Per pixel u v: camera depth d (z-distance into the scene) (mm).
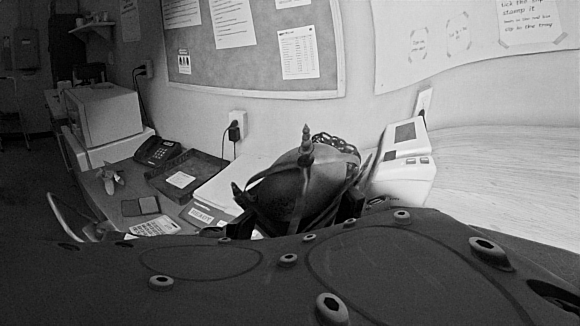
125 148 938
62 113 1202
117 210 457
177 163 792
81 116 857
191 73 958
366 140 316
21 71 2300
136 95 1082
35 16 2618
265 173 77
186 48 989
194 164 783
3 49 2195
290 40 604
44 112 2349
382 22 361
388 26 342
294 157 76
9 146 1660
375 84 350
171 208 479
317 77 518
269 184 72
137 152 864
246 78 727
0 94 1989
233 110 765
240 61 754
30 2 2604
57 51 2134
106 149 871
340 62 459
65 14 2295
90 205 858
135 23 1405
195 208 381
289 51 603
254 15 718
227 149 770
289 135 567
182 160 812
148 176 682
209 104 877
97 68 1587
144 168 784
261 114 672
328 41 503
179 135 1025
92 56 2167
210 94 877
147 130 1082
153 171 705
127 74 1499
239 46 761
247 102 727
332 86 473
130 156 940
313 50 539
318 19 534
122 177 701
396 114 244
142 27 1335
